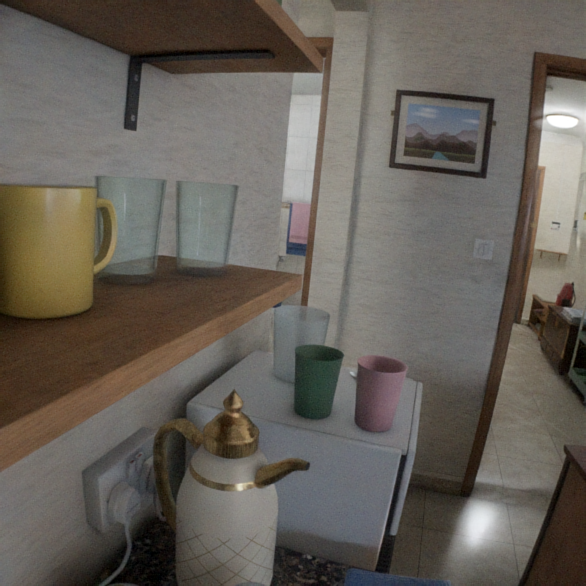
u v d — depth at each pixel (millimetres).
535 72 1832
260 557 541
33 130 416
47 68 414
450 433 2264
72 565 560
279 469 516
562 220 5805
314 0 2068
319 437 698
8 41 361
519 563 1788
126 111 543
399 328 2249
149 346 300
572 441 2918
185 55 507
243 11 369
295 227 5701
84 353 275
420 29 1956
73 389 226
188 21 401
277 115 1049
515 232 2006
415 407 819
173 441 807
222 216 864
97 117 500
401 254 2182
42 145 431
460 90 1961
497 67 1890
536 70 1829
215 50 495
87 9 367
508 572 1736
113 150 539
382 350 2294
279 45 461
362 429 724
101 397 247
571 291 5037
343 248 2159
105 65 492
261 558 543
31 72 396
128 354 282
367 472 685
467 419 2225
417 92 1998
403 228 2157
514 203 1984
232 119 833
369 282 2252
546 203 5832
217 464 523
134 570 607
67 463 538
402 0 1951
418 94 1998
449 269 2127
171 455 806
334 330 2244
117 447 635
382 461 675
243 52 487
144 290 450
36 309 323
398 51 2006
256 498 528
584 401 3514
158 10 373
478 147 1976
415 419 771
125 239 595
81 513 573
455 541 1940
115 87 518
